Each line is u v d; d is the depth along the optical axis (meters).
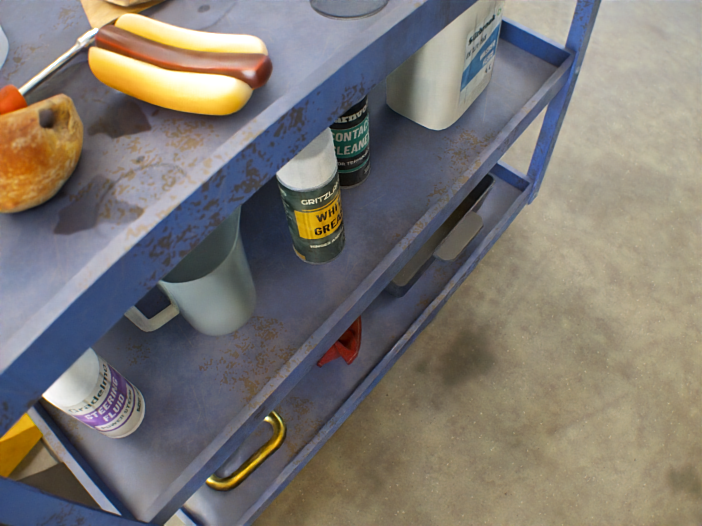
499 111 0.854
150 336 0.689
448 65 0.724
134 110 0.413
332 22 0.454
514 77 0.891
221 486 0.895
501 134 0.779
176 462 0.609
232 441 0.598
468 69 0.764
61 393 0.499
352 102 0.407
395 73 0.787
